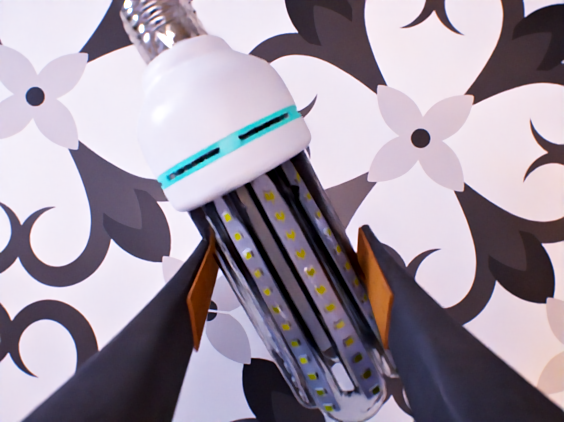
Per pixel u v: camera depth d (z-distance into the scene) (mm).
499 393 74
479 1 216
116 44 216
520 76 216
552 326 217
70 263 216
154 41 128
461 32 216
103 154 216
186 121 116
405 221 216
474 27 216
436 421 78
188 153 118
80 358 217
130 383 79
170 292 111
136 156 216
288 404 217
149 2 125
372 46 216
